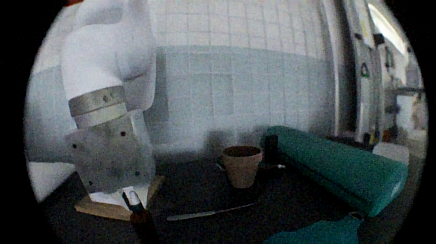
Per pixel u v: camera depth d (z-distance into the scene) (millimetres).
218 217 303
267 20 808
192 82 744
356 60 926
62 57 105
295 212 292
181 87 732
